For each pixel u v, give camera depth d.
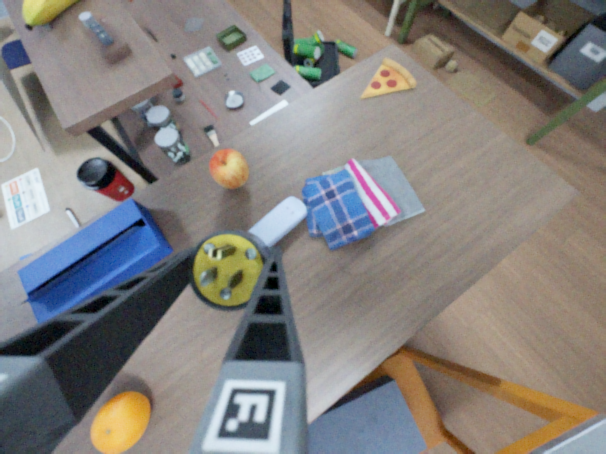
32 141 0.795
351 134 0.587
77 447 0.406
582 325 1.257
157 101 0.856
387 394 0.981
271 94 0.846
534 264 1.365
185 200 0.547
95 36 0.440
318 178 0.534
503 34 1.601
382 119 0.598
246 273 0.121
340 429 0.950
